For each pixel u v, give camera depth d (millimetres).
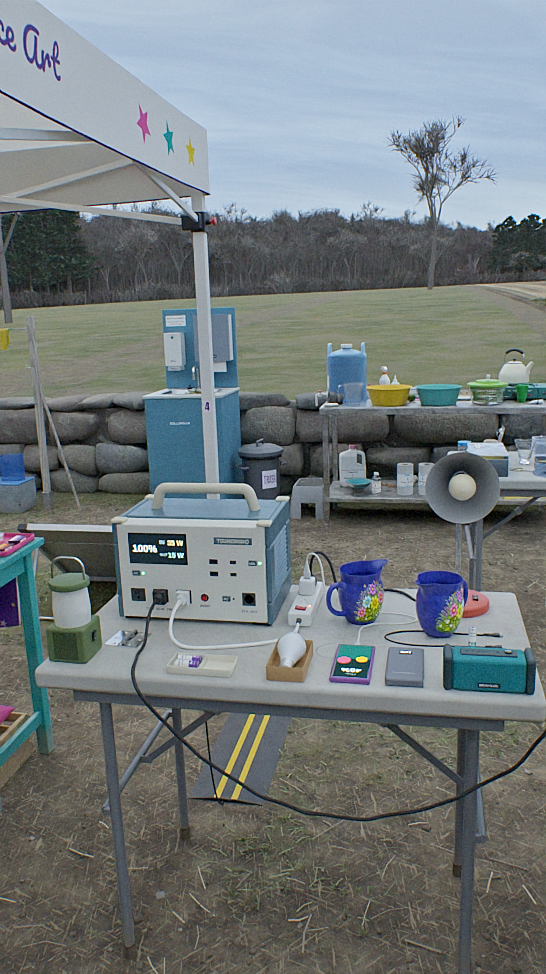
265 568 1636
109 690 1483
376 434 5698
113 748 1581
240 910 1829
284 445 5892
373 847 2032
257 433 5863
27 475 6360
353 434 5727
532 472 3075
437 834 2072
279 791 2289
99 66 1785
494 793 2238
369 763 2415
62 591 1494
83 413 6189
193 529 1647
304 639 1602
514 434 5501
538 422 5455
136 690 1448
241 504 1795
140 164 2110
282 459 5878
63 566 4061
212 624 1697
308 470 5963
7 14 1387
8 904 1867
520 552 4411
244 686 1423
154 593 1681
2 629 3569
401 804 2206
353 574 1712
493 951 1679
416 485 5289
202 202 2670
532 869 1924
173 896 1881
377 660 1494
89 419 6138
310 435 5806
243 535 1627
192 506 1793
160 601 1671
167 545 1667
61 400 6176
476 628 1624
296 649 1459
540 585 3884
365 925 1769
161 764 2449
